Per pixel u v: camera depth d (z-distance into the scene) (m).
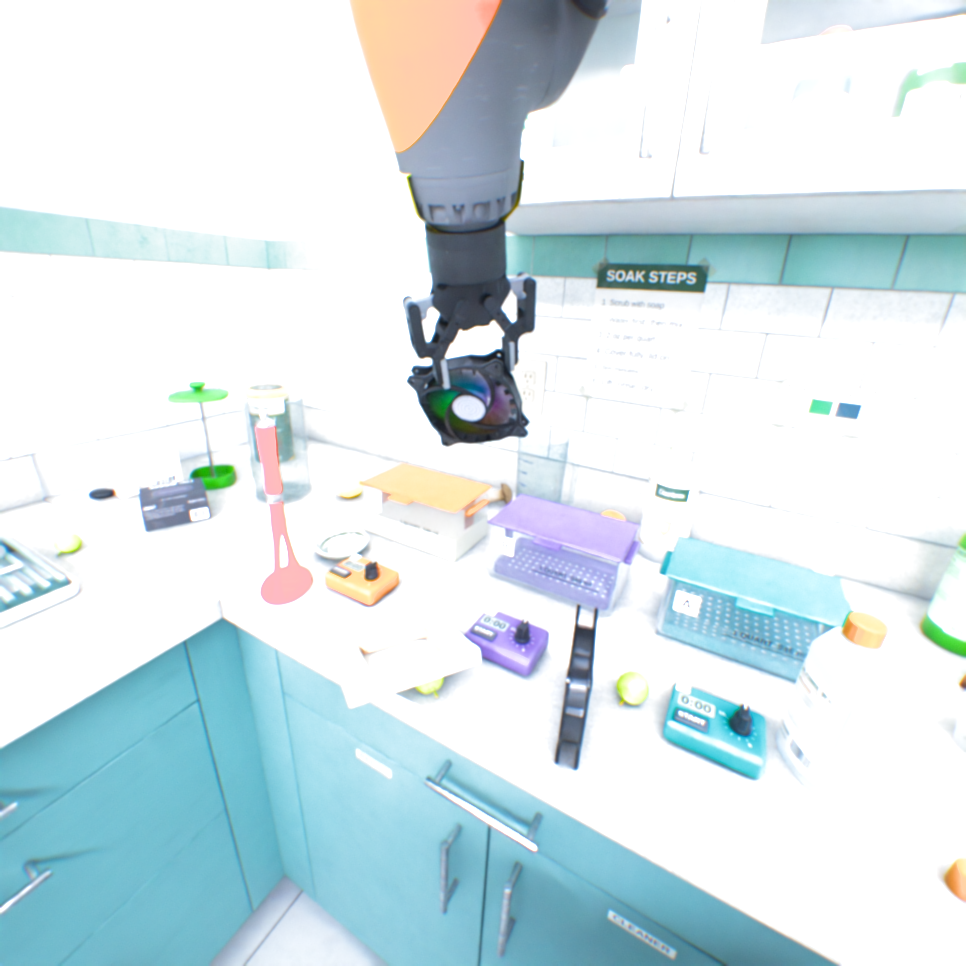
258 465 1.203
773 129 0.468
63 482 1.003
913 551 0.762
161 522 0.872
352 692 0.464
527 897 0.599
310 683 0.710
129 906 0.705
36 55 0.826
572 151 0.565
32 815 0.564
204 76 1.073
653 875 0.478
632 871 0.491
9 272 0.855
